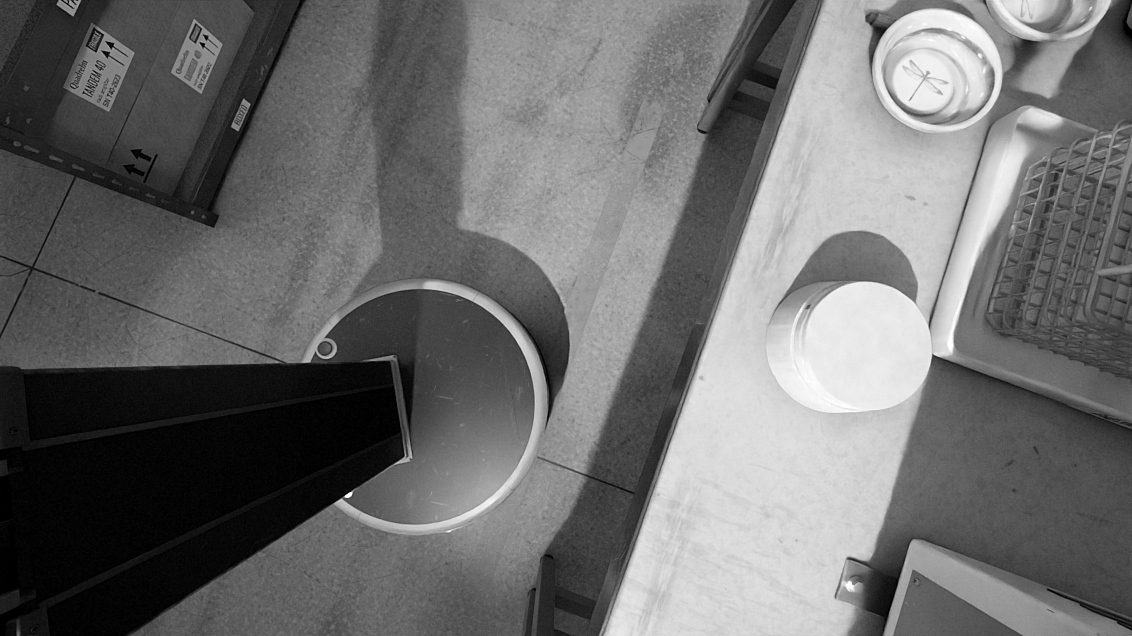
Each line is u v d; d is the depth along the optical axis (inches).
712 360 12.00
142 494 13.85
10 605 10.32
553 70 49.57
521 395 36.60
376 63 49.26
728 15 50.41
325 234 47.78
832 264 12.25
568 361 47.24
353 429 27.84
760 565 11.64
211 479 16.52
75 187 47.66
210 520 16.15
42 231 47.26
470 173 48.55
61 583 11.35
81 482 12.23
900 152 12.52
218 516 16.53
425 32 49.62
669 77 49.76
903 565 10.86
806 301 11.08
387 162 48.48
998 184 11.62
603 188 48.70
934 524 11.79
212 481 16.55
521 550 45.78
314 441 23.46
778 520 11.73
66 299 46.79
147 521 13.85
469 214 48.22
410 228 48.00
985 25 12.84
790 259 12.24
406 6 49.80
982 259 12.18
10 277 46.85
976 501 11.86
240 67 44.88
